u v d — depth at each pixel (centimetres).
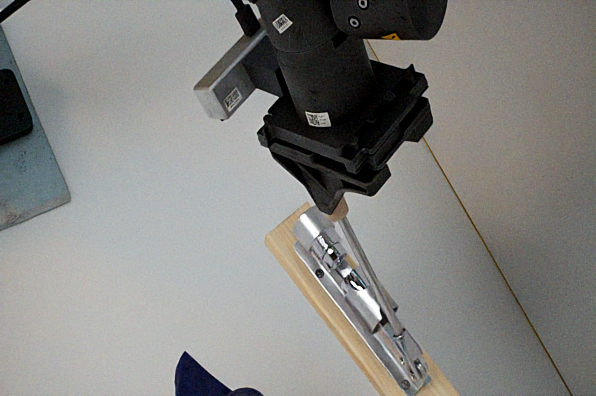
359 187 73.8
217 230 110.2
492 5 97.9
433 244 112.1
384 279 109.7
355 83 72.2
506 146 103.1
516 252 107.5
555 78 92.6
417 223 113.1
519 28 95.2
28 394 100.4
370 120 72.5
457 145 111.7
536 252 104.1
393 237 112.0
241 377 103.4
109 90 116.5
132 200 110.7
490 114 104.0
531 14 92.9
